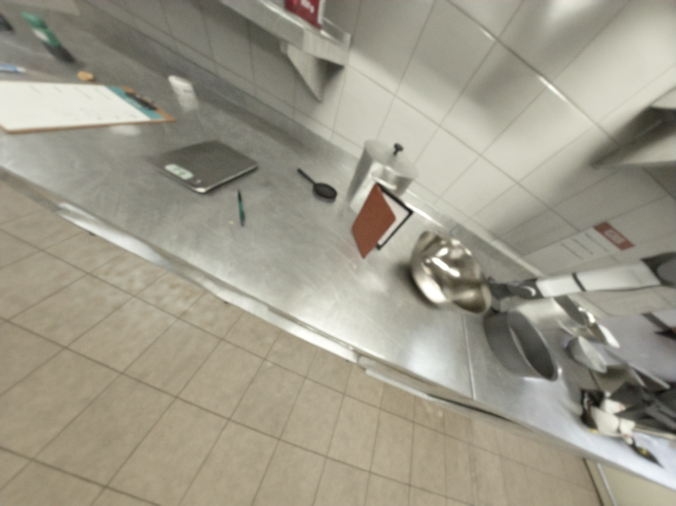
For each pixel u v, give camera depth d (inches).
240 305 32.81
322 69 18.90
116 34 23.41
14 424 20.46
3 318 24.59
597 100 14.52
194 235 12.21
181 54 23.62
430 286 14.33
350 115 22.84
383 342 13.55
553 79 14.60
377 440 35.66
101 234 29.56
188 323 34.08
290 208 17.70
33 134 11.35
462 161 22.35
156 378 28.10
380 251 19.58
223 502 23.89
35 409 21.69
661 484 17.62
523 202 23.30
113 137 13.90
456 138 20.69
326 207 20.13
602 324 90.22
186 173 14.11
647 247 21.53
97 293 30.69
